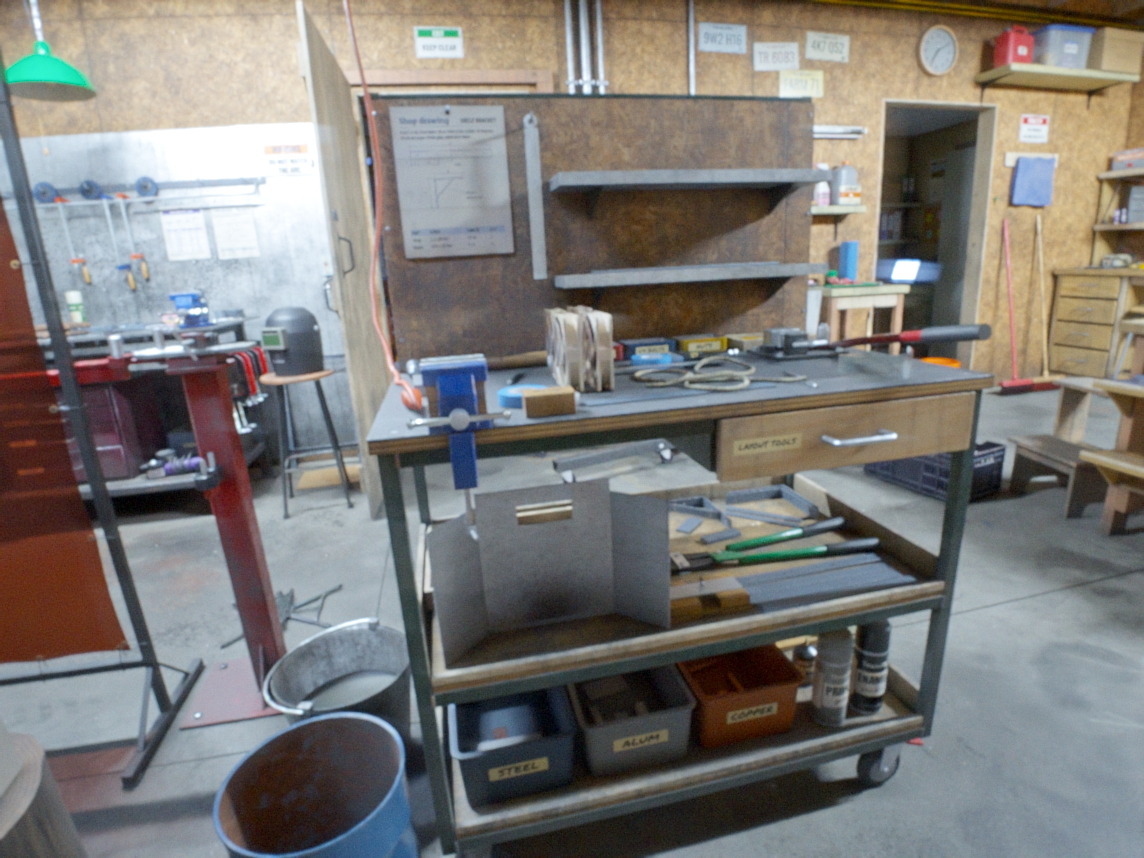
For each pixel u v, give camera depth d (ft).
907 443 3.064
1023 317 14.761
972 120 18.416
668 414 2.727
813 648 4.092
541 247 3.984
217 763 4.406
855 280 12.243
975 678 4.871
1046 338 15.096
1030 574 6.376
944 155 19.677
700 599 3.441
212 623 6.312
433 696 2.878
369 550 7.890
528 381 3.551
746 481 5.003
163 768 4.363
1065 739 4.163
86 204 9.692
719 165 4.192
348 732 3.338
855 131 12.264
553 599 3.320
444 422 2.226
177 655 5.766
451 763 3.675
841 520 4.273
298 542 8.234
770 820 3.744
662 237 4.238
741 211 4.313
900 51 12.312
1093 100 13.628
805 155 4.308
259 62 9.944
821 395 2.877
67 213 9.868
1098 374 13.747
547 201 4.007
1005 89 13.058
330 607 6.542
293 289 10.996
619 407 2.784
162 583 7.218
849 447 2.990
